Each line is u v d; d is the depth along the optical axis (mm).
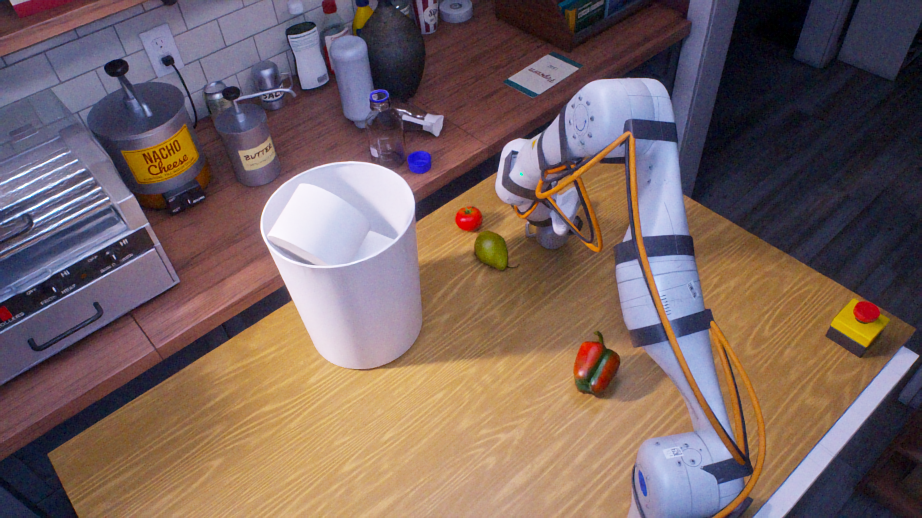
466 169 1646
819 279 1360
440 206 1705
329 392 1249
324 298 1107
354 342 1203
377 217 1291
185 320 1342
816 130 3056
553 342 1295
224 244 1478
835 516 1919
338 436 1188
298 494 1121
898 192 2765
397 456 1157
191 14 1630
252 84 1838
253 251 1459
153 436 1208
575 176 805
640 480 783
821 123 3088
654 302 715
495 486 1112
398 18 1657
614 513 1071
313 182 1222
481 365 1269
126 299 1323
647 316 770
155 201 1531
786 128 3078
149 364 1311
